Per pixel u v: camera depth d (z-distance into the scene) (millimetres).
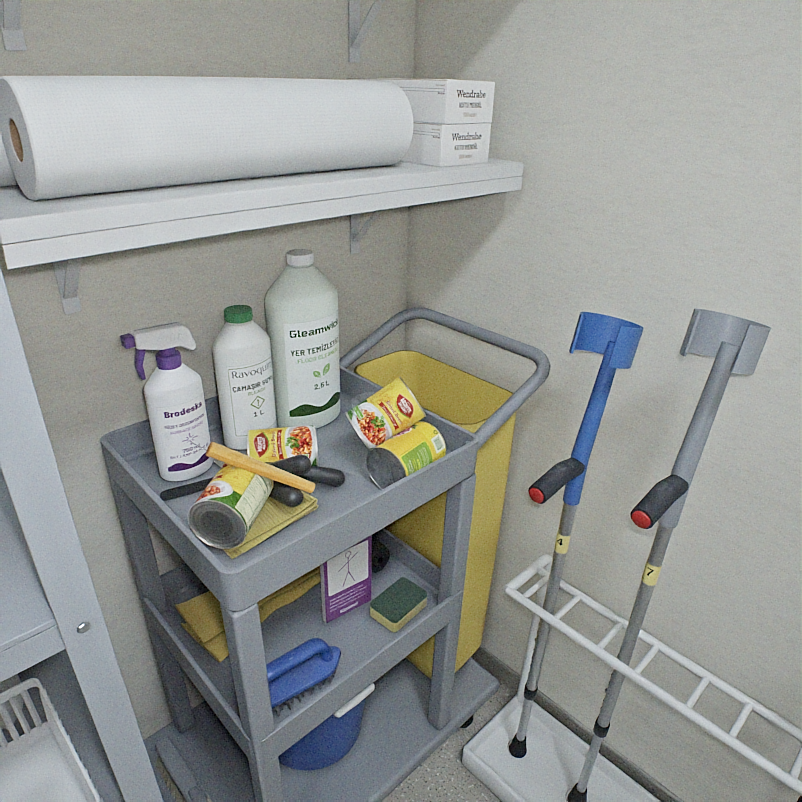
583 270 1007
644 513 779
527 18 935
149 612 1038
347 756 1205
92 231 569
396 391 902
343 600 1075
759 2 710
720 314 792
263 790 873
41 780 791
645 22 813
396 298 1329
